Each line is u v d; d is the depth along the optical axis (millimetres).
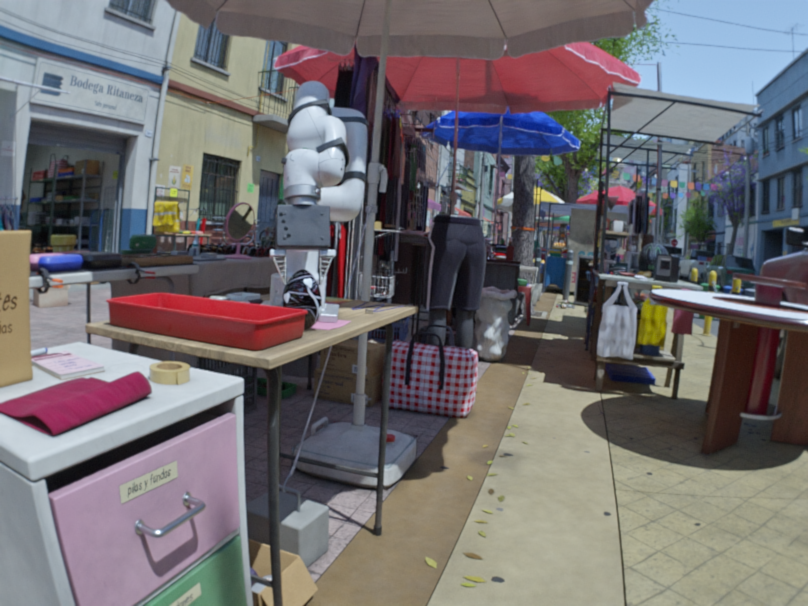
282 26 2773
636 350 3716
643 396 3531
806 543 1461
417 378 2923
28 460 403
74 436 479
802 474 2065
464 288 3335
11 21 4631
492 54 2931
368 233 2081
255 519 1431
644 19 2047
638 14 2112
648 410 3198
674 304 2441
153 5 6991
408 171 5045
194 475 673
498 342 4309
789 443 2508
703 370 4463
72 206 8151
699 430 2802
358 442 2116
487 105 5727
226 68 9311
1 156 4956
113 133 7113
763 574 1318
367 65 3396
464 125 6058
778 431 2533
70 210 8175
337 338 1104
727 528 1653
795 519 1644
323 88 1204
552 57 4688
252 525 1439
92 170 7646
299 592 1211
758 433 2707
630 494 2006
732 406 2454
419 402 2941
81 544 461
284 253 1091
